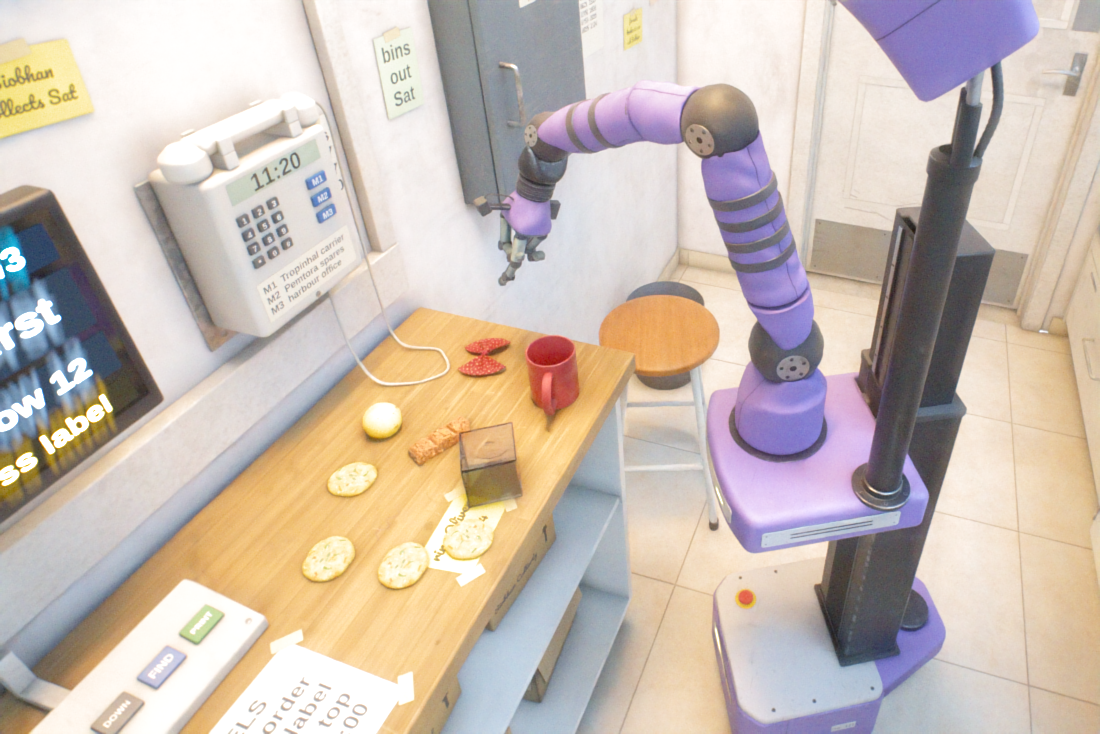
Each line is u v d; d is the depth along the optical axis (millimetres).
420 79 1338
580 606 1748
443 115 1423
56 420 729
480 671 1246
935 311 889
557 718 1539
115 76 829
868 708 1486
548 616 1332
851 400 1258
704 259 3164
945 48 680
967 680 1755
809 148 2750
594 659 1645
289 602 922
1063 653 1819
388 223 1285
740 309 2955
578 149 1056
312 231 1031
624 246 2533
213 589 932
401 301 1401
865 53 2626
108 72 821
